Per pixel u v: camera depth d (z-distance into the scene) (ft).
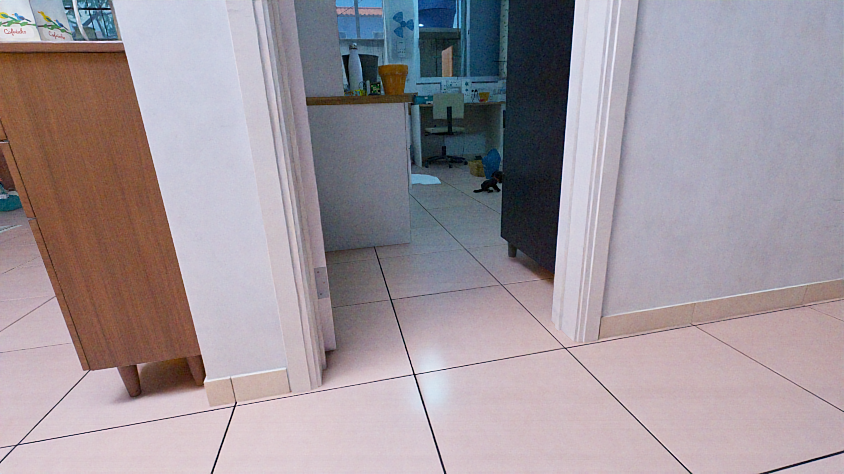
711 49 3.005
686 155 3.243
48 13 2.353
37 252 6.793
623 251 3.393
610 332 3.603
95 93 2.347
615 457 2.378
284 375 2.992
